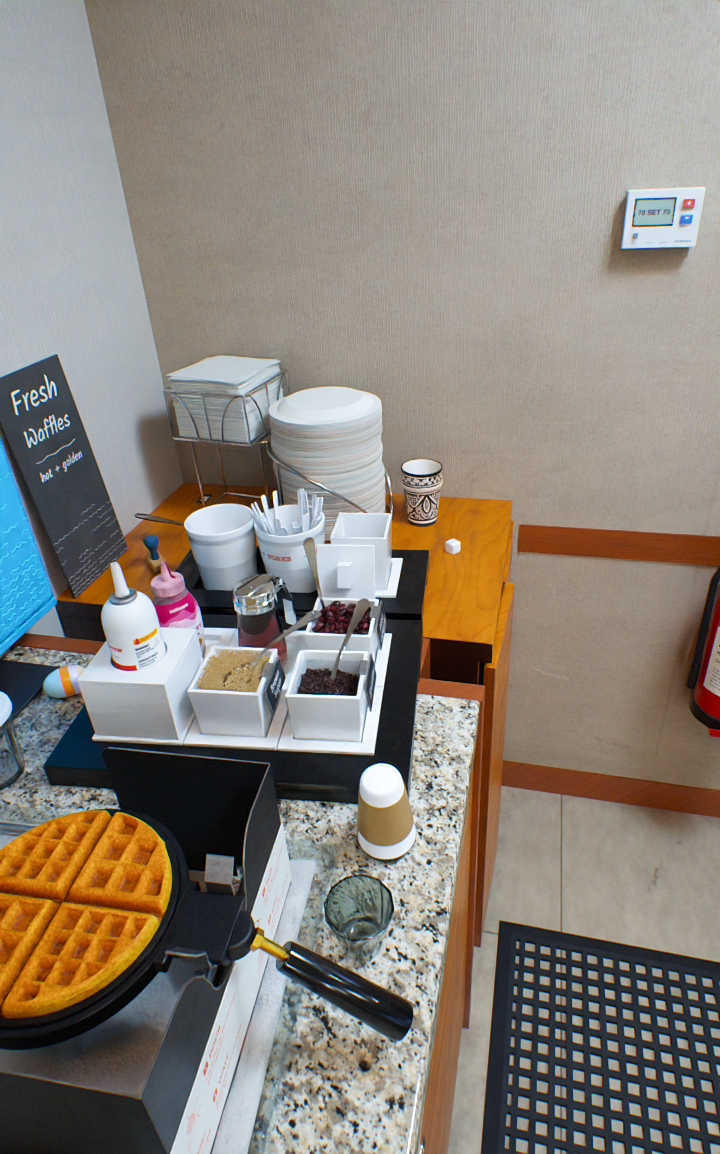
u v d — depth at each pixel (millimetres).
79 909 563
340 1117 564
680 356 1296
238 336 1479
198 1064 508
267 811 645
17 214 1113
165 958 537
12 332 1123
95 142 1286
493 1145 1268
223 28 1198
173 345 1525
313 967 558
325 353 1454
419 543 1375
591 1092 1329
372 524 1199
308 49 1184
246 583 965
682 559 1499
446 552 1339
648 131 1133
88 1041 618
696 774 1799
